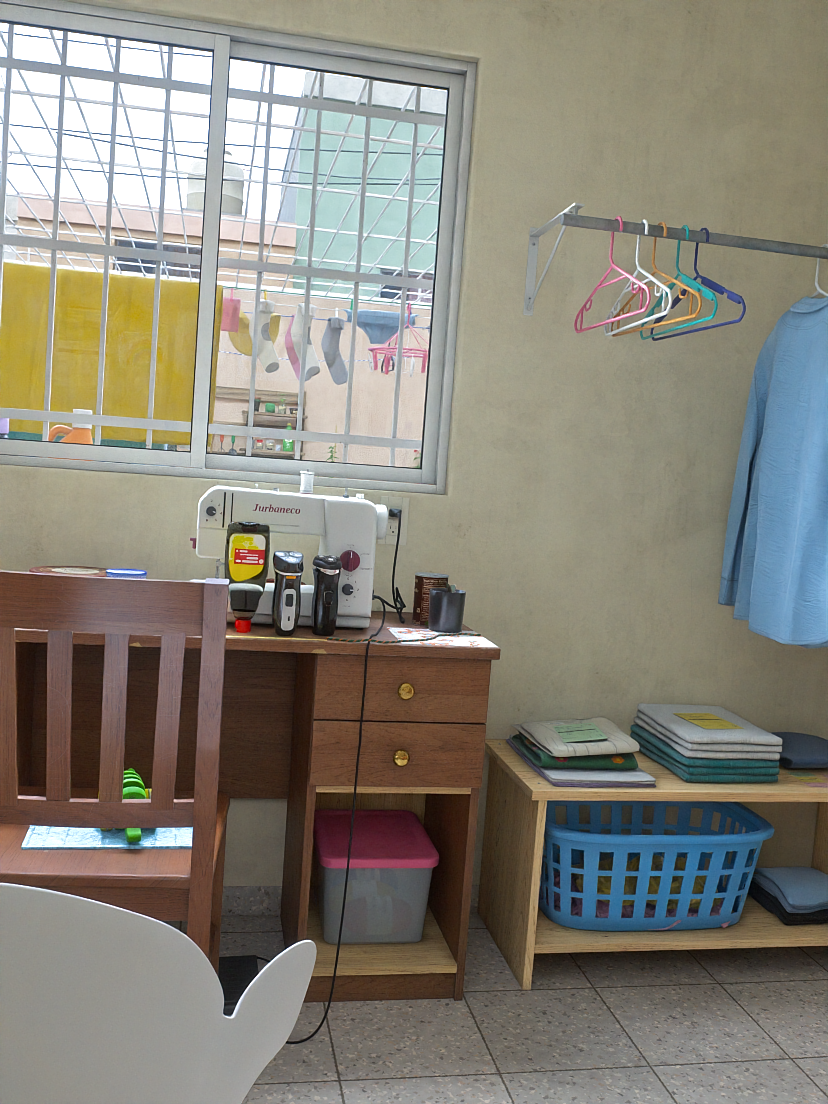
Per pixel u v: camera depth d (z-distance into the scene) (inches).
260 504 82.56
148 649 92.90
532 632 101.10
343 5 92.37
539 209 97.47
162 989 27.90
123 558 93.04
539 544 100.43
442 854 91.47
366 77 95.79
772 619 92.06
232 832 97.18
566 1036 80.30
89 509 92.09
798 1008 87.22
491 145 96.06
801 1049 80.66
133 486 92.64
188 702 94.01
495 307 97.51
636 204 99.25
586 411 100.14
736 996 88.63
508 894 92.51
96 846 65.73
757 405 97.79
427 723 81.23
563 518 100.67
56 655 58.75
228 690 94.61
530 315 98.09
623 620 102.82
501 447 98.84
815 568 88.75
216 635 59.70
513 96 96.04
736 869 91.90
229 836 97.16
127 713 93.05
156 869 63.21
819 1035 82.98
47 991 25.51
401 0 93.31
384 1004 83.22
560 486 100.32
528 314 97.98
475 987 87.10
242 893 97.65
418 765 81.36
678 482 102.63
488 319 97.48
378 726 80.45
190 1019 29.10
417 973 83.75
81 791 76.61
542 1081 73.98
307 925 89.58
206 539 82.07
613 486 101.36
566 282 98.61
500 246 97.08
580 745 90.00
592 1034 80.86
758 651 105.98
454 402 97.81
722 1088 74.60
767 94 100.81
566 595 101.43
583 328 93.05
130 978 26.94
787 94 101.20
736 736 91.41
